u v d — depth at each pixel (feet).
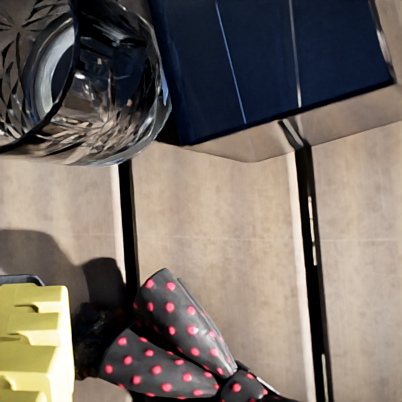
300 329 1.231
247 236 1.271
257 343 1.253
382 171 1.207
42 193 1.405
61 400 0.538
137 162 1.347
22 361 0.524
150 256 1.326
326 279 1.223
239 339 1.263
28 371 0.515
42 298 0.593
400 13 1.215
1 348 0.539
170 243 1.315
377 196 1.206
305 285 1.242
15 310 0.583
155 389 1.226
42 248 1.397
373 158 1.213
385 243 1.197
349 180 1.223
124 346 1.251
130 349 1.247
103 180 1.366
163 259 1.317
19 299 0.592
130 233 1.378
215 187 1.296
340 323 1.211
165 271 1.240
